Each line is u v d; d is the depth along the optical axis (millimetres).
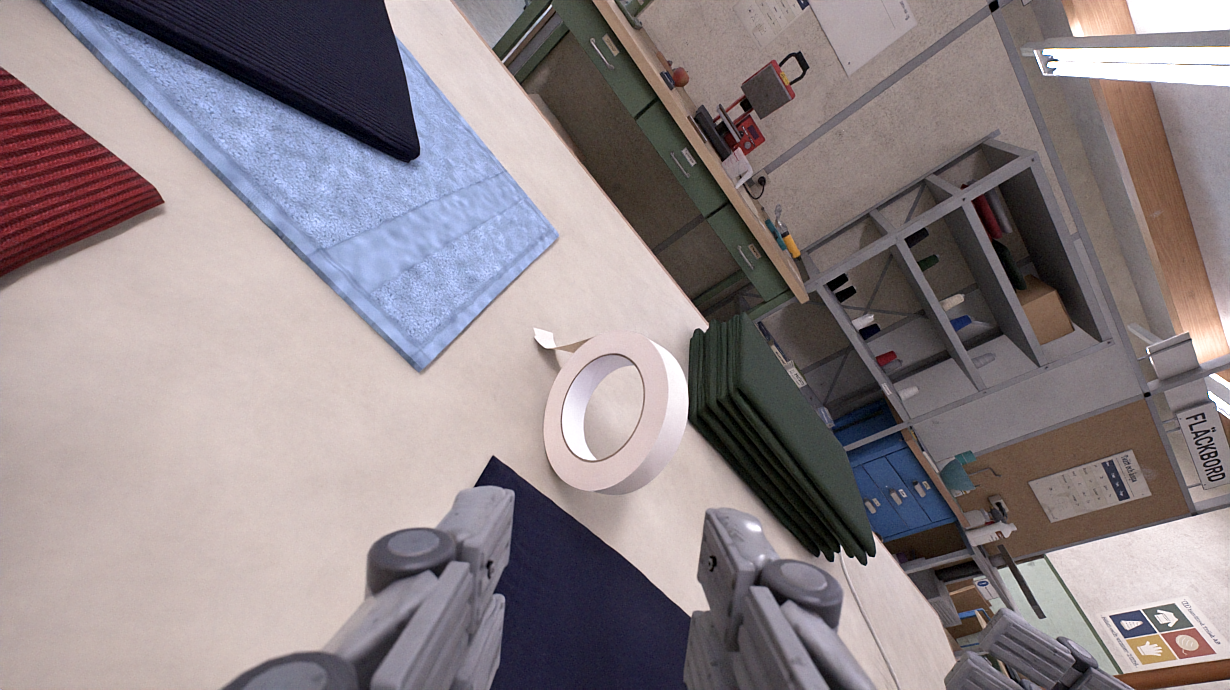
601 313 429
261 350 186
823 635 77
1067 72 3141
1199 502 2983
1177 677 618
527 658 208
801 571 92
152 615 130
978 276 2301
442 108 377
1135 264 4616
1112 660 4134
